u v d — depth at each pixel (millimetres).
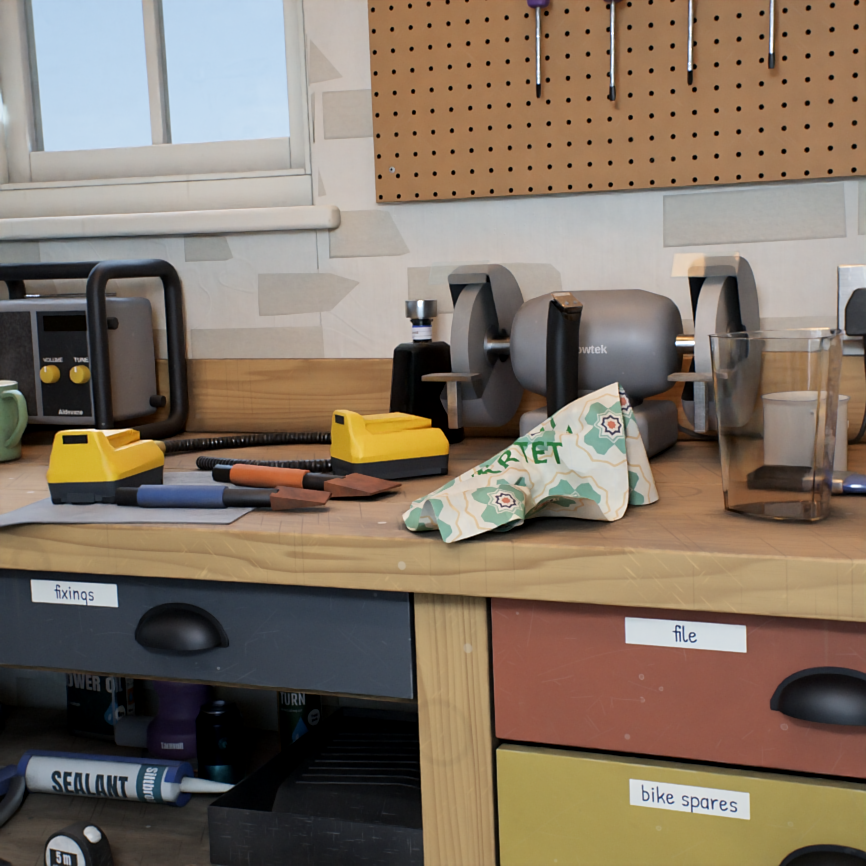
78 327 1958
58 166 2301
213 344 2116
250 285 2080
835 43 1717
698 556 1209
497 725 1343
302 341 2060
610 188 1839
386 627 1373
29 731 2168
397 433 1621
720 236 1818
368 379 1999
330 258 2027
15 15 2294
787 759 1244
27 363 1997
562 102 1848
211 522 1411
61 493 1542
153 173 2238
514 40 1862
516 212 1915
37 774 1894
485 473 1387
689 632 1261
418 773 1824
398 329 2002
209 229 2054
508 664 1331
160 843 1742
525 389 1914
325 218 1982
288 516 1434
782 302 1801
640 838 1304
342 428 1622
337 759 1878
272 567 1366
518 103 1870
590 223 1879
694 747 1274
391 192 1953
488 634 1338
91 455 1527
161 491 1494
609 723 1301
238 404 2083
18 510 1519
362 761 1866
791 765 1244
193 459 1845
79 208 2266
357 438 1604
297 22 2114
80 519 1454
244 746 2059
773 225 1792
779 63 1744
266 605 1420
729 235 1814
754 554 1193
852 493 1445
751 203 1799
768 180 1765
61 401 1984
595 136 1838
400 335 2002
